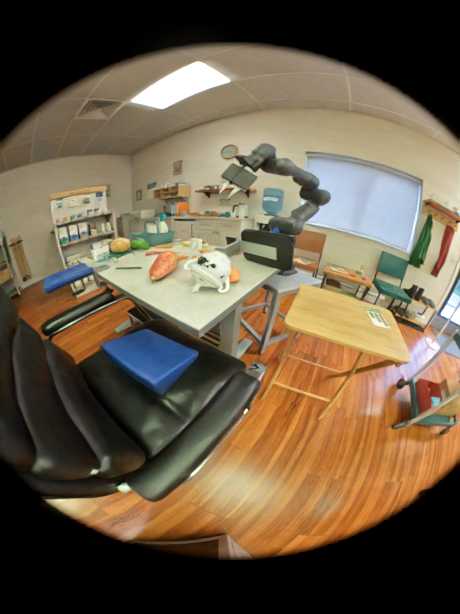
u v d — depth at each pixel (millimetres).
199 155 2035
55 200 1034
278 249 618
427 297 1307
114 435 193
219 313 397
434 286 1183
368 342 411
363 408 690
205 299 449
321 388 879
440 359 838
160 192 2734
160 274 522
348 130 825
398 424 452
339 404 755
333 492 246
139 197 3276
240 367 529
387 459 302
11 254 1364
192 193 2545
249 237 669
